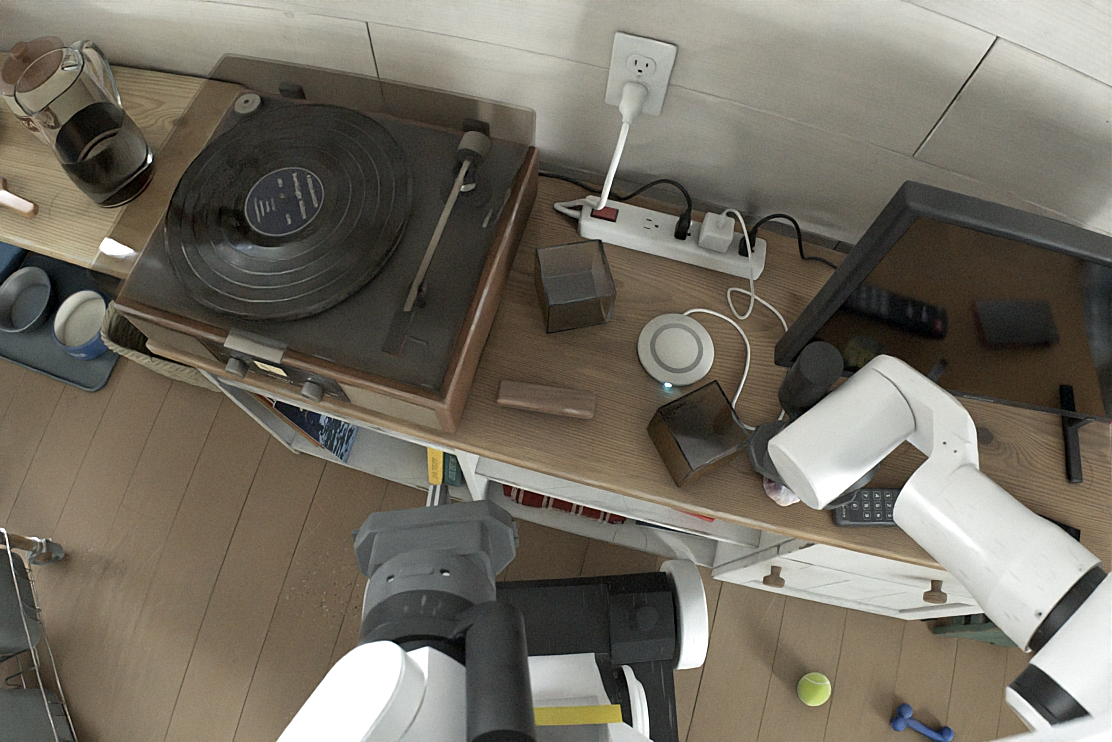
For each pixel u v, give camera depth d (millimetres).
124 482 1305
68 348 1348
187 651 1183
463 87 850
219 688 1161
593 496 1023
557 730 559
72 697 1117
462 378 724
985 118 652
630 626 1061
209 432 1364
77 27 882
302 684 1180
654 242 864
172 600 1220
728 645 1256
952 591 883
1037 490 788
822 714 1205
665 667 1080
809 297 880
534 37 745
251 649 1197
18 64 772
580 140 890
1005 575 345
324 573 1268
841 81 679
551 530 1331
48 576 1209
